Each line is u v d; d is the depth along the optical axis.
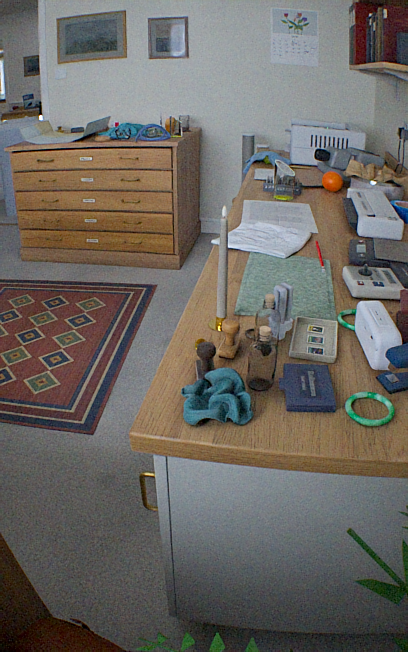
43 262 3.017
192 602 0.900
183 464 0.644
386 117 2.341
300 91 2.753
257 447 0.602
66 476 1.496
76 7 2.662
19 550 1.226
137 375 1.978
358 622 0.856
